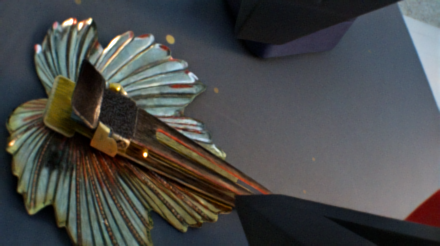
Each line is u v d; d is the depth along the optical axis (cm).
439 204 15.7
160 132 15.8
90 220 13.3
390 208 19.5
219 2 19.9
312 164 18.5
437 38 62.5
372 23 25.1
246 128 17.7
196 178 15.7
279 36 9.1
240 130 17.5
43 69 14.7
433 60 59.2
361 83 22.2
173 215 14.7
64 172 13.5
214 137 16.8
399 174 20.8
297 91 19.8
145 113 14.8
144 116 14.7
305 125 19.2
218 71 18.2
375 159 20.4
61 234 12.9
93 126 13.5
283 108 19.0
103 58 15.9
